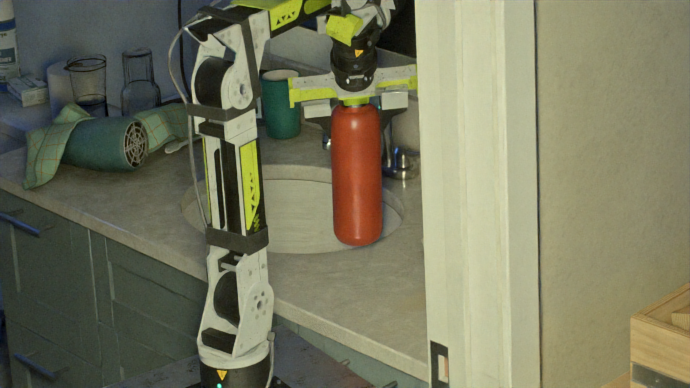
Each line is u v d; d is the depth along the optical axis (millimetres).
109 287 3054
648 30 2283
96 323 3116
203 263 2802
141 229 2943
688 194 2414
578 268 2280
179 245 2873
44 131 3228
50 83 3727
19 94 3867
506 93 2098
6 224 3273
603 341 2347
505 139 2115
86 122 3185
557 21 2157
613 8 2226
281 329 2600
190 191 3104
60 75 3702
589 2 2192
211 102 2249
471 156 2155
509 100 2104
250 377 2329
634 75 2282
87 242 3072
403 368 2483
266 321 2352
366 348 2535
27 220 3211
